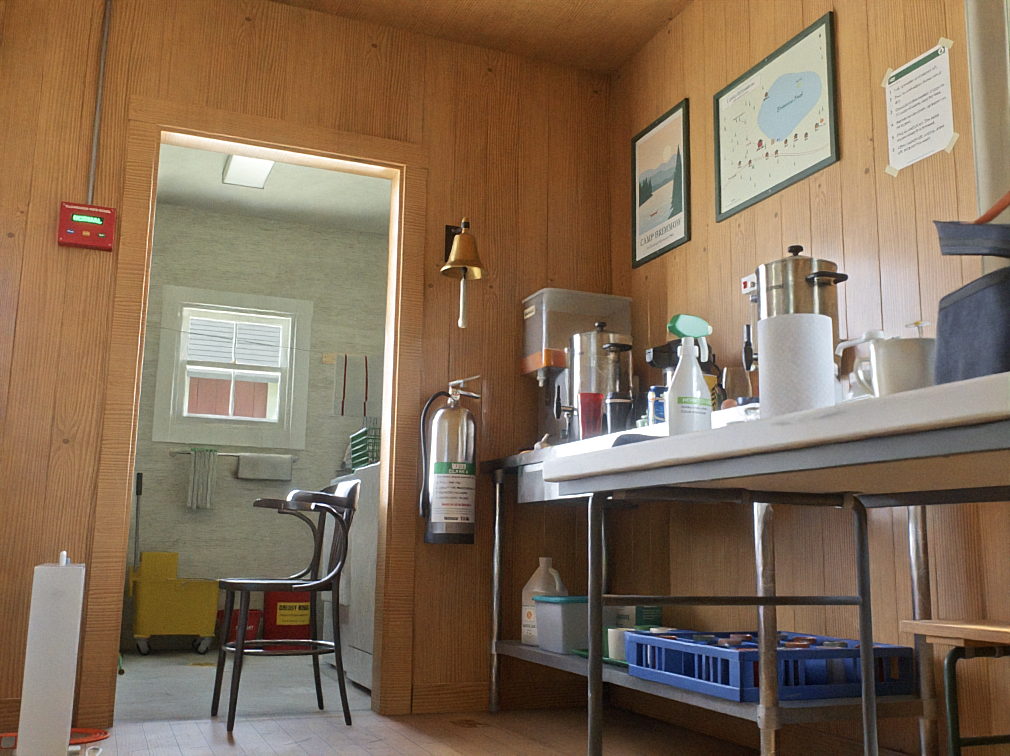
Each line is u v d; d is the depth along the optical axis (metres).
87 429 3.255
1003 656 2.200
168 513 5.684
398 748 2.886
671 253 3.671
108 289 3.347
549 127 4.099
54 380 3.240
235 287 6.028
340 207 5.957
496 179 3.968
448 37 3.963
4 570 3.101
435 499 3.503
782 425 1.211
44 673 2.379
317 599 5.925
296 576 3.621
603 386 3.305
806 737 2.758
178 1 3.591
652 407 2.638
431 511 3.508
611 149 4.199
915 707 2.265
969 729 2.269
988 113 2.239
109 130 3.429
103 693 3.138
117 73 3.469
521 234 3.973
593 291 4.057
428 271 3.796
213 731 3.102
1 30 3.346
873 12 2.762
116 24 3.494
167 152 5.170
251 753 2.780
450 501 3.488
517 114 4.051
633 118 4.037
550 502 3.420
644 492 1.842
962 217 2.409
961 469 1.472
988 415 0.931
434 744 2.955
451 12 3.779
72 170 3.362
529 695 3.674
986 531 2.270
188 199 5.865
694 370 1.935
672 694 2.467
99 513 3.214
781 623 2.916
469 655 3.623
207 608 5.320
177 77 3.547
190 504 5.638
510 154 4.010
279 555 5.881
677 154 3.677
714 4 3.534
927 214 2.515
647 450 1.508
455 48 3.990
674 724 3.376
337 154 3.719
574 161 4.119
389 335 3.759
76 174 3.366
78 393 3.261
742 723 3.030
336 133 3.723
